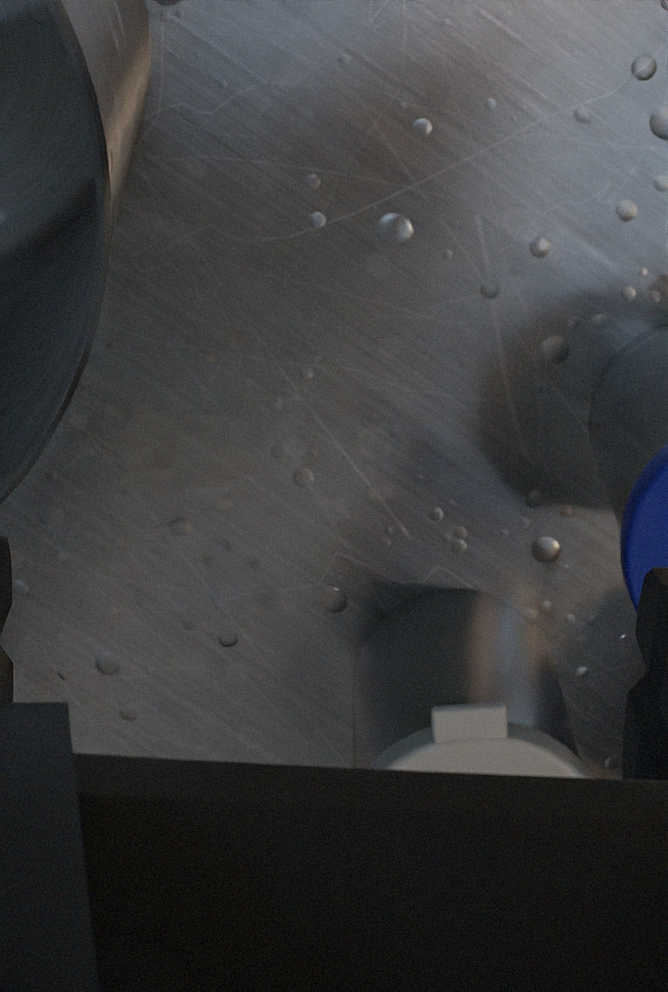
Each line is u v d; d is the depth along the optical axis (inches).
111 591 16.68
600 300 15.80
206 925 2.60
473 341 15.92
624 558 13.36
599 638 16.87
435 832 2.87
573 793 3.05
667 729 4.89
